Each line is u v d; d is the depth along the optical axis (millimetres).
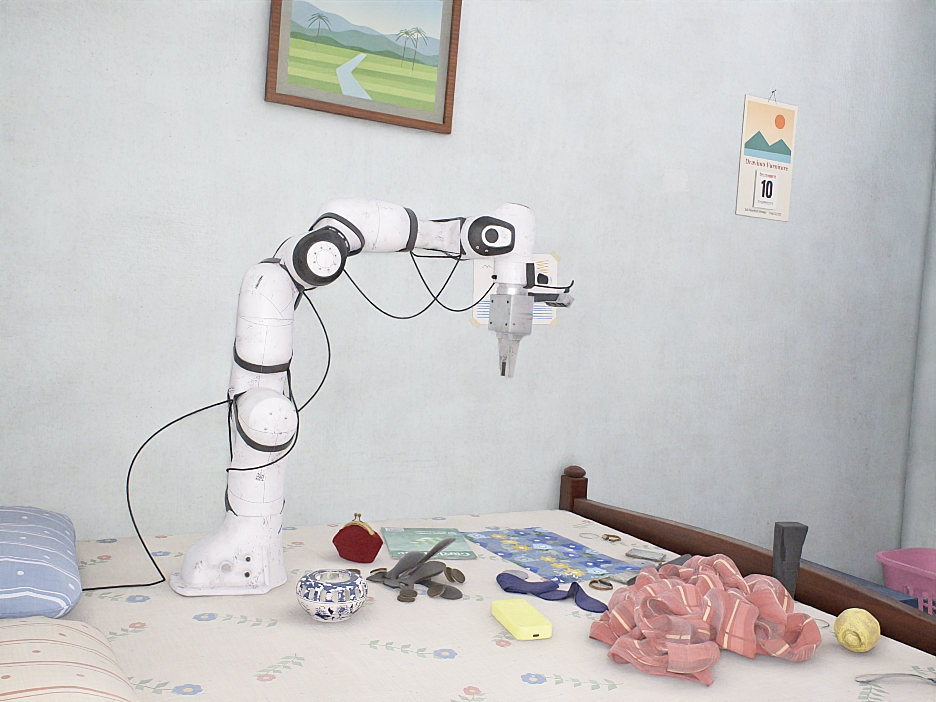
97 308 2114
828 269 3315
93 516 2142
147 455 2192
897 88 3425
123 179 2122
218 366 2259
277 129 2290
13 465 2053
